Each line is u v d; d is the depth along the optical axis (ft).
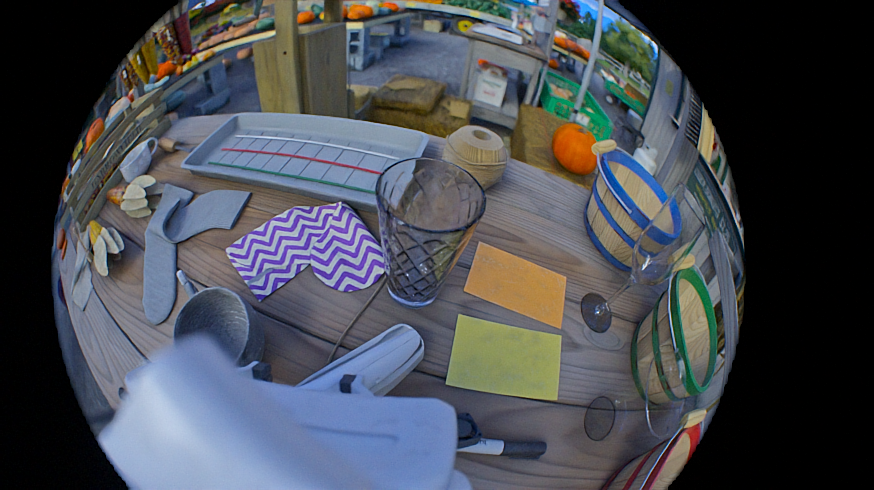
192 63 5.320
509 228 1.245
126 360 0.750
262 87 3.303
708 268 1.152
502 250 1.175
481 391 0.865
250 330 0.719
